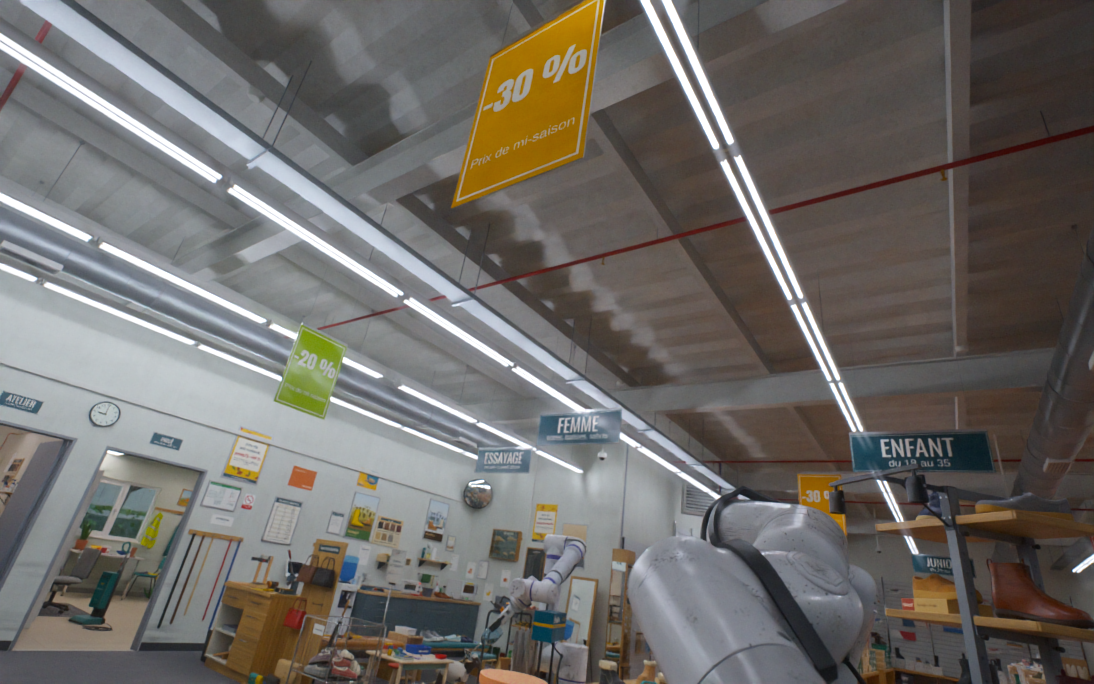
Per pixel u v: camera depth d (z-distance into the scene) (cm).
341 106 395.2
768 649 27.5
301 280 654.3
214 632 621.0
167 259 645.8
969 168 364.9
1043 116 318.8
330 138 404.4
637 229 471.1
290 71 373.2
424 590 930.3
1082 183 362.7
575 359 763.7
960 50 270.7
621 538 918.6
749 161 379.4
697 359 704.8
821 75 312.8
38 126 457.3
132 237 618.5
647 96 348.1
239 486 746.0
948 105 310.4
